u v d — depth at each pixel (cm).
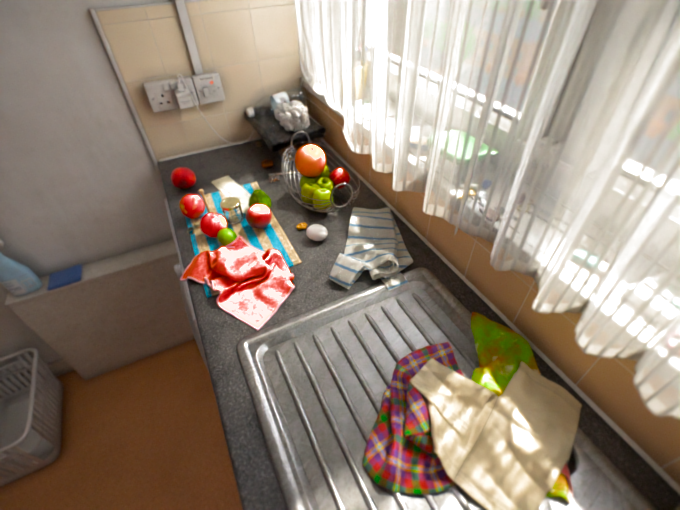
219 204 109.5
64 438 148.6
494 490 54.5
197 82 117.8
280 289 83.3
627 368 55.5
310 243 96.3
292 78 134.1
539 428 59.0
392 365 70.7
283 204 109.6
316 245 95.7
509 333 71.3
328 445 60.3
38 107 107.0
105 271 139.6
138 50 108.7
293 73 133.2
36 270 135.8
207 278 84.5
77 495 133.8
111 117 116.7
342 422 63.0
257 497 54.5
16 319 144.1
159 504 131.2
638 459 57.2
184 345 179.8
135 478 137.5
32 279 130.2
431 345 70.9
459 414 61.2
